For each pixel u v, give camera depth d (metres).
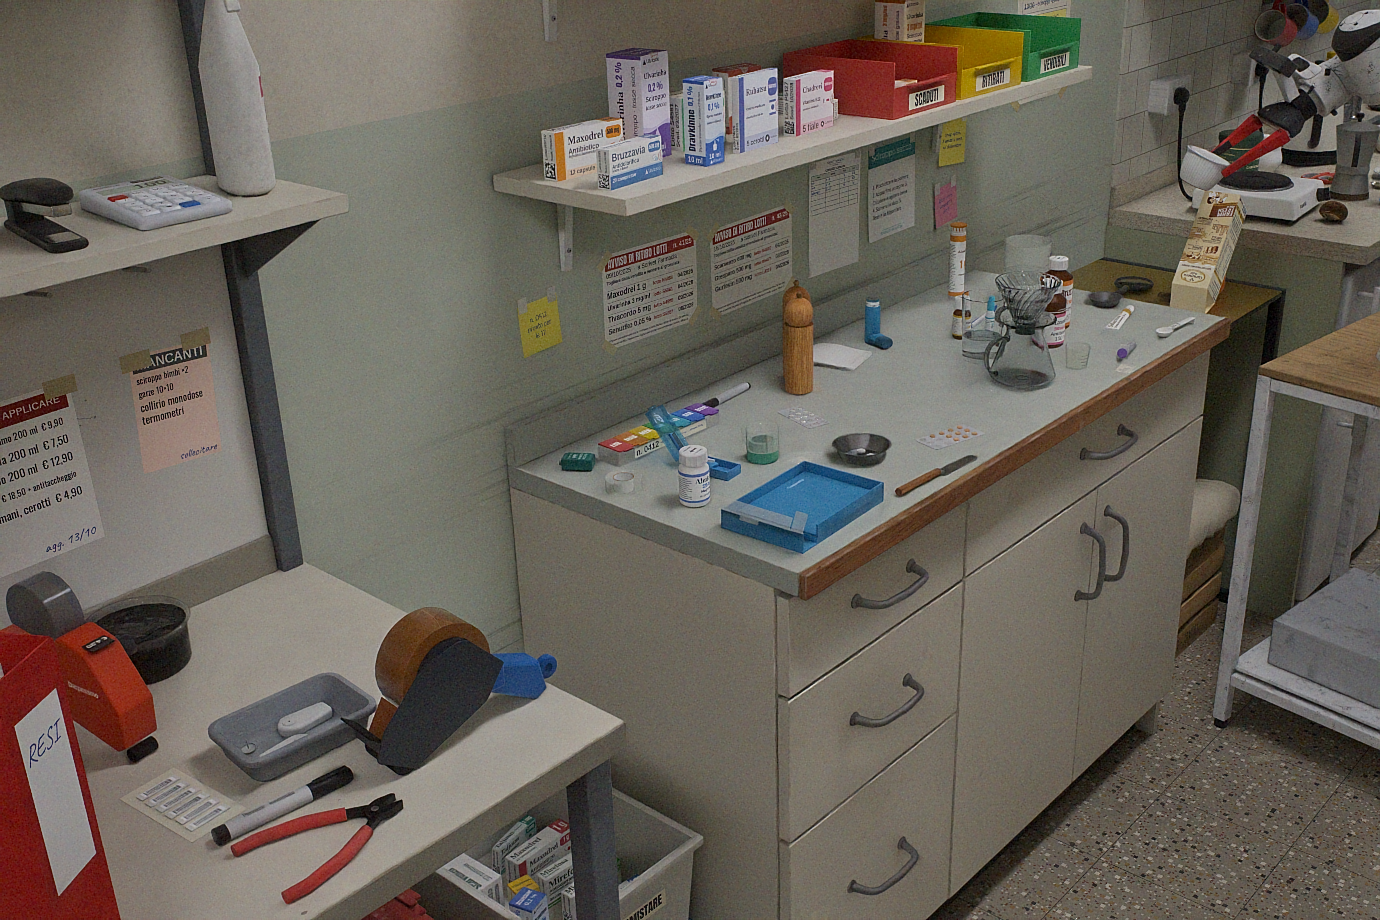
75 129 1.532
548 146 1.902
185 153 1.631
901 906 2.272
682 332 2.344
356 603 1.755
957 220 2.883
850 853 2.105
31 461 1.571
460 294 1.979
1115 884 2.584
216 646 1.673
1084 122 3.172
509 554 2.175
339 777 1.410
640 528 1.963
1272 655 2.936
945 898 2.386
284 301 1.775
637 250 2.216
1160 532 2.692
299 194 1.542
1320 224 3.165
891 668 2.059
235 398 1.741
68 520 1.620
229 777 1.439
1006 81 2.435
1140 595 2.696
